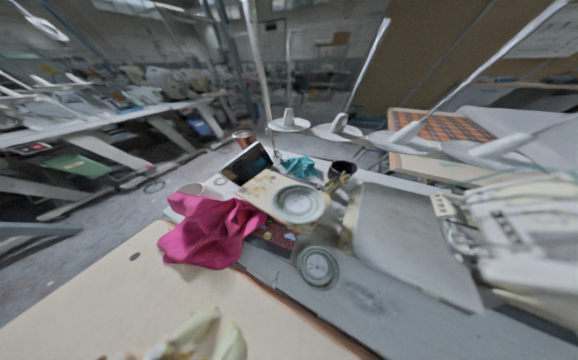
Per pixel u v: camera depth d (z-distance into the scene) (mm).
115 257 254
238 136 431
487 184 390
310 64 4883
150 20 4389
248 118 2834
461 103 1644
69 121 833
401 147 241
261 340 175
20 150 685
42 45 3225
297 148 1815
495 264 116
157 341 176
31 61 2289
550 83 1354
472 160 206
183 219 317
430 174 428
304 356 165
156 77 1038
